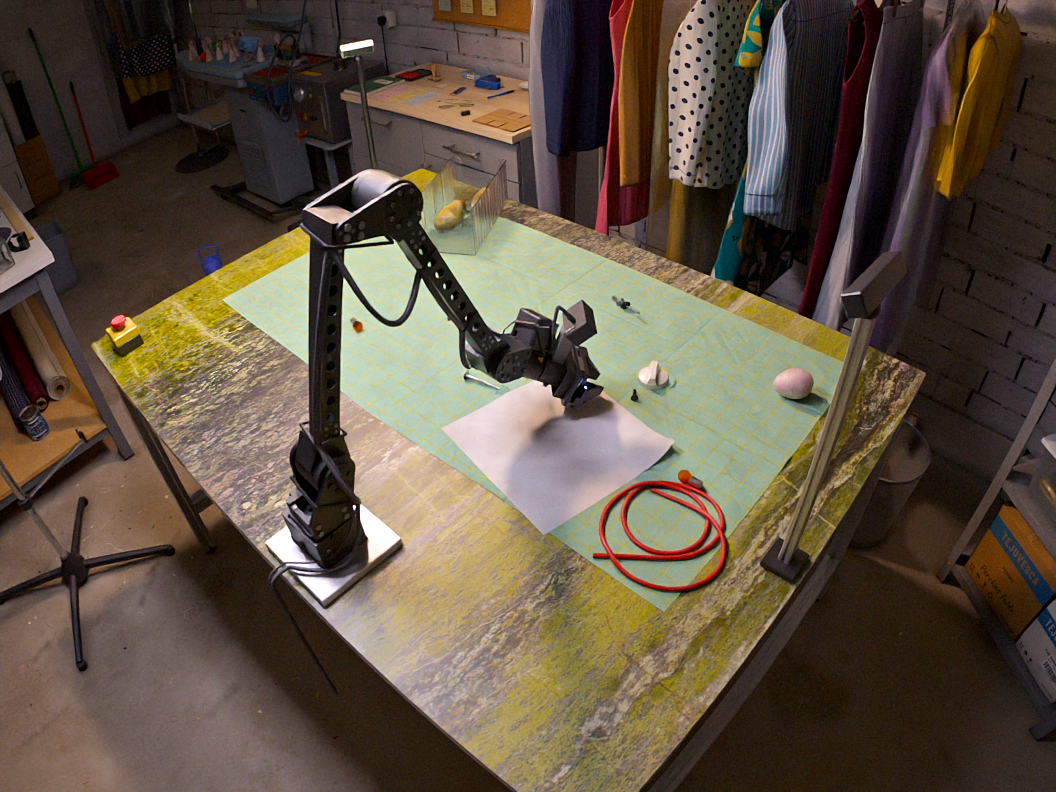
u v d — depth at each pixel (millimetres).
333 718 1709
